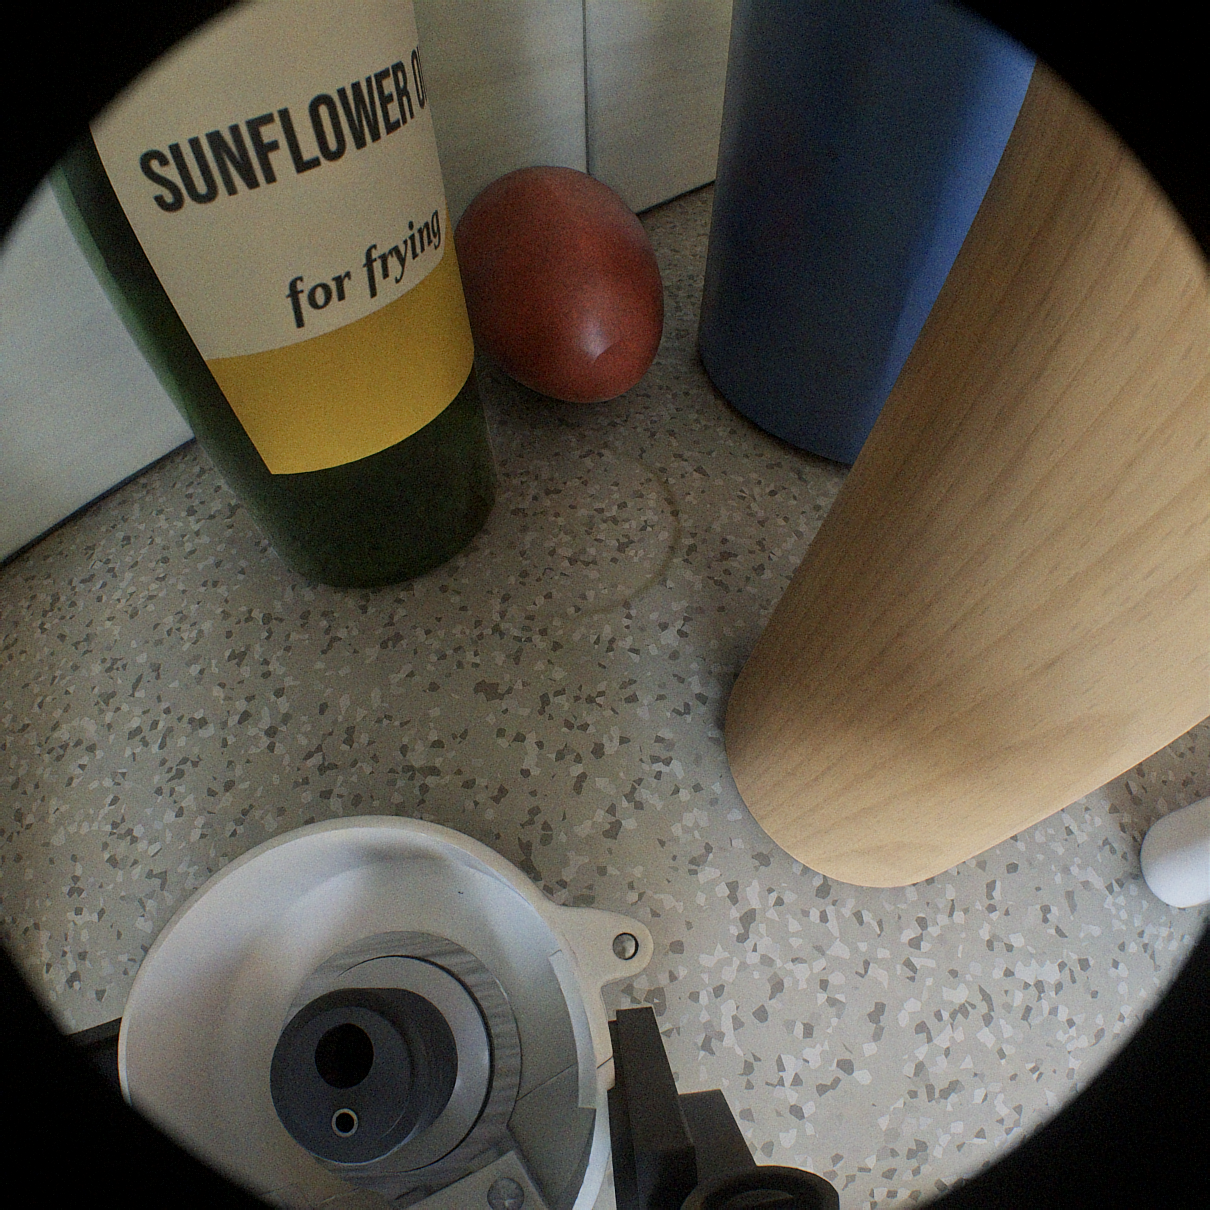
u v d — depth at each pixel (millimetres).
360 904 90
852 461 164
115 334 144
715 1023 98
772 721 94
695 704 131
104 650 140
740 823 117
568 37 180
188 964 71
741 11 114
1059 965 99
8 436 136
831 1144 86
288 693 133
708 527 159
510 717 130
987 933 103
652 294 153
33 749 125
